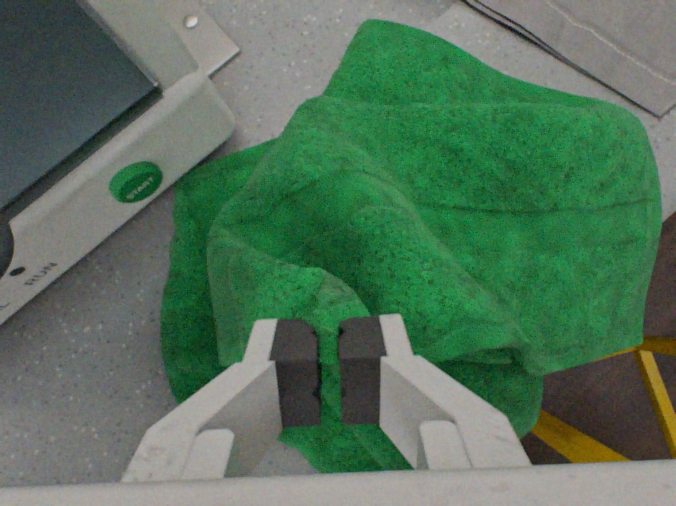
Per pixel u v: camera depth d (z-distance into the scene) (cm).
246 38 20.6
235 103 20.1
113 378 18.4
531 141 15.9
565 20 19.4
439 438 5.7
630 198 17.3
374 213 13.2
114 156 14.4
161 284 18.9
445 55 18.2
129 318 18.8
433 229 16.1
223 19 20.8
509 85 18.9
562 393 101.2
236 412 6.8
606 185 16.8
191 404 6.5
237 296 11.5
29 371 18.7
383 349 7.8
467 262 16.2
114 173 15.0
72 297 19.1
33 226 14.3
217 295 12.4
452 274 12.7
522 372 16.9
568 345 17.4
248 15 20.8
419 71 18.0
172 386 17.2
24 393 18.5
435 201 16.4
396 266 12.7
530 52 19.6
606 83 18.9
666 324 102.2
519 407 17.3
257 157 19.1
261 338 8.3
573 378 101.6
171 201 19.5
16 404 18.5
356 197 13.5
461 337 11.6
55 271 17.4
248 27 20.7
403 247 12.8
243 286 11.4
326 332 8.3
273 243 14.5
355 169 14.2
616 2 19.3
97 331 18.8
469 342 11.5
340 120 16.1
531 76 19.4
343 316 8.9
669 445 81.3
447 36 20.0
